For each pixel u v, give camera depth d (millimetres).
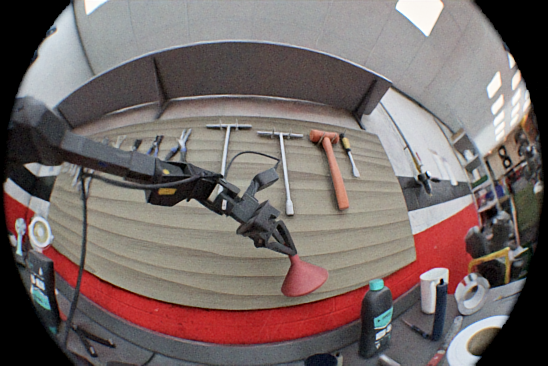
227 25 810
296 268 254
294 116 645
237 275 336
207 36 868
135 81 426
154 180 160
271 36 955
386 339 183
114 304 203
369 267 384
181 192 209
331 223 435
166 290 278
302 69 535
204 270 327
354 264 385
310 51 455
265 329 288
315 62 501
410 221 502
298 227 416
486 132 1268
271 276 347
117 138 445
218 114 587
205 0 542
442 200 620
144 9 381
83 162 81
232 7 659
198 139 497
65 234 204
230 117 565
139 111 550
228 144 504
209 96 639
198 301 285
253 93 642
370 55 1021
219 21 760
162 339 197
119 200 348
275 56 479
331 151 514
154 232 339
